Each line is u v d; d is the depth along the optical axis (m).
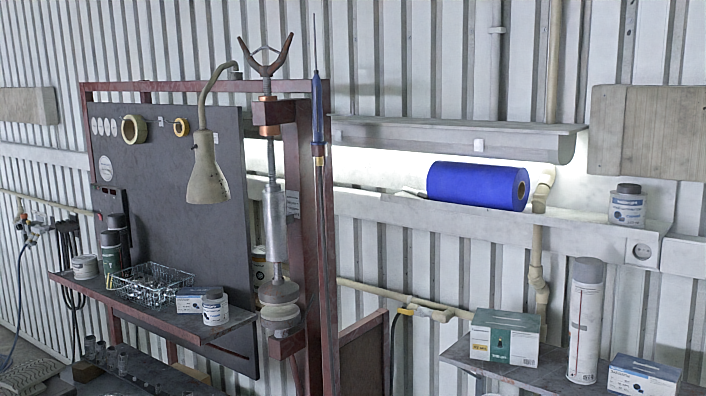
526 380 1.318
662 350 1.382
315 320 1.626
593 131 1.307
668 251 1.285
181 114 1.818
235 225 1.752
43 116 3.035
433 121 1.545
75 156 2.962
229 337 1.882
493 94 1.497
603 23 1.328
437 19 1.608
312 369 1.641
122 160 2.094
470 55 1.566
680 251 1.270
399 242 1.818
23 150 3.351
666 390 1.187
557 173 1.443
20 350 3.883
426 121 1.550
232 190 1.729
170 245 2.000
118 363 1.873
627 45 1.320
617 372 1.243
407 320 1.875
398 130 1.525
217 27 2.167
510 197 1.367
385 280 1.904
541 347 1.469
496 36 1.464
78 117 2.970
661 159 1.235
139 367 2.020
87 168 2.906
